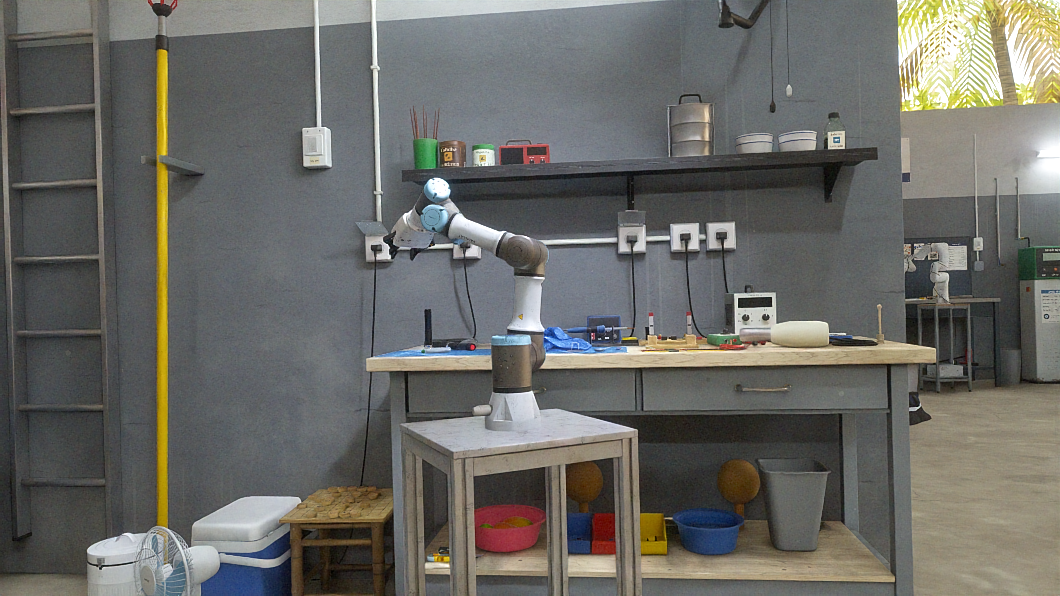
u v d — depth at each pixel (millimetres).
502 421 1606
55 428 2823
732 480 2321
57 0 2813
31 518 2837
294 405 2712
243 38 2727
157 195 2541
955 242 8093
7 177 2764
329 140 2672
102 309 2721
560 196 2594
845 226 2483
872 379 1946
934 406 6333
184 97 2755
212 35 2741
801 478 2121
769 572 1996
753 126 2516
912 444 4791
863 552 2130
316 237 2699
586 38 2581
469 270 2633
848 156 2270
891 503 1963
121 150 2786
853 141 2479
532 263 1681
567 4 2588
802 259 2500
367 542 2325
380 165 2669
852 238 2481
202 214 2749
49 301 2823
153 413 2776
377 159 2650
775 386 1975
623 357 1965
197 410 2756
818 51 2490
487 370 2065
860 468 2481
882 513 2474
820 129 2491
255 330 2728
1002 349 7863
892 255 2466
